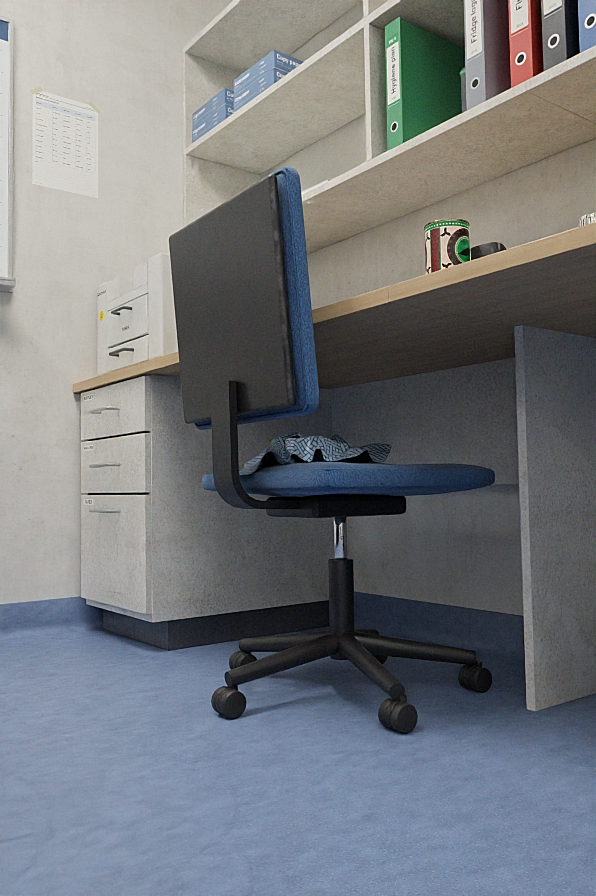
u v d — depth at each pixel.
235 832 0.956
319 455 1.536
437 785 1.096
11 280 2.225
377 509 1.566
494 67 1.677
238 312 1.441
